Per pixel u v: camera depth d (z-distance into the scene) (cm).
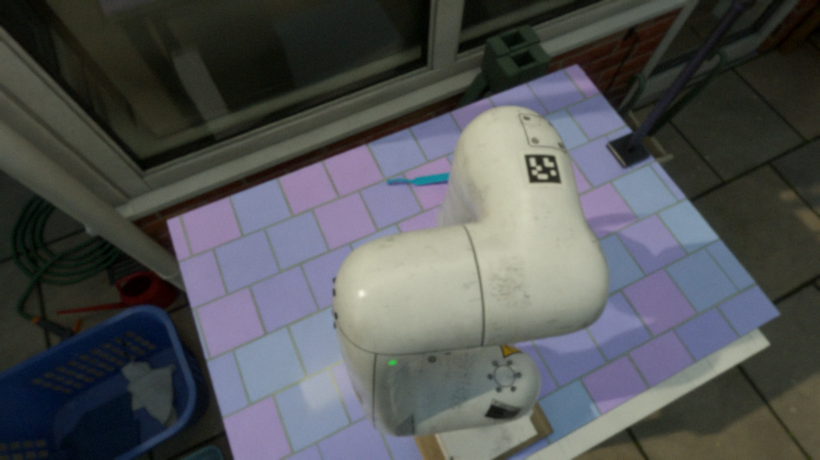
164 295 154.9
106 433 142.1
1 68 72.5
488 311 25.7
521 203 27.5
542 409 68.7
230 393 69.1
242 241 79.5
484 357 43.3
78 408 146.0
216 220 81.1
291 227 80.7
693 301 75.9
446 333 26.0
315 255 78.6
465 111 91.8
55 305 160.4
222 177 113.5
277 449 66.0
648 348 72.6
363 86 117.3
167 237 123.9
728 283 77.3
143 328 139.9
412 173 85.6
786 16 197.5
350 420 67.7
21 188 179.7
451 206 37.0
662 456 142.8
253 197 83.1
